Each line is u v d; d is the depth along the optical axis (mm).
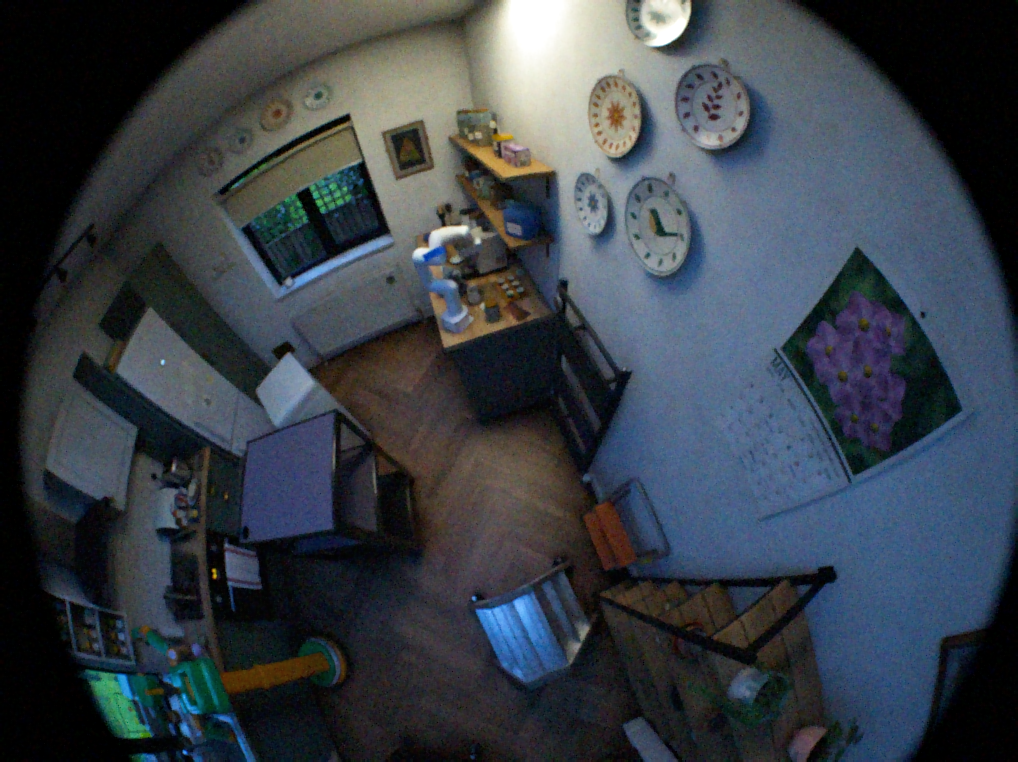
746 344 510
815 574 398
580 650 1162
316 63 554
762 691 309
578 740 1327
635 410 1132
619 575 1822
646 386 991
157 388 930
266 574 1595
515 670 1185
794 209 264
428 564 1917
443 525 2031
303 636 1649
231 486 1581
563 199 975
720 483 740
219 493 1431
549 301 1608
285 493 1074
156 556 902
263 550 1090
